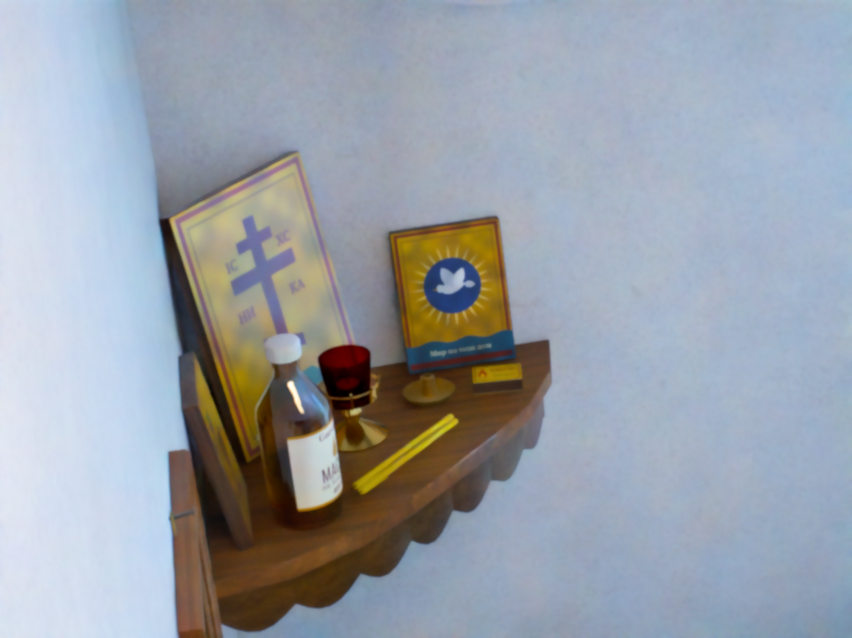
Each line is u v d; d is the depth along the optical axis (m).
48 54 0.952
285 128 2.064
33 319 0.706
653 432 2.280
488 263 2.134
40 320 0.729
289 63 2.035
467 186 2.120
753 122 2.134
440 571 2.319
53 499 0.680
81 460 0.799
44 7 0.972
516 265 2.167
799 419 2.300
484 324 2.151
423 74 2.060
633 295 2.202
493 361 2.163
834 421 2.308
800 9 2.088
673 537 2.344
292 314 2.058
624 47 2.078
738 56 2.100
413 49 2.047
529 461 2.273
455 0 1.984
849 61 2.120
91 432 0.863
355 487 1.947
